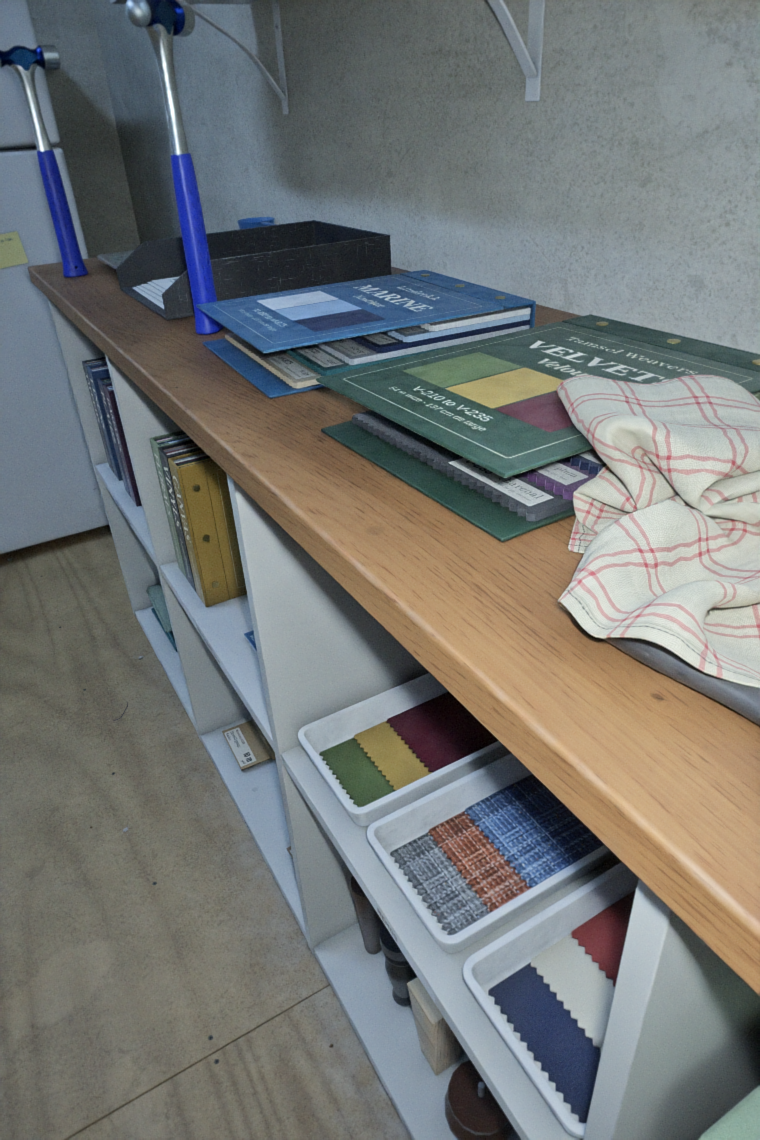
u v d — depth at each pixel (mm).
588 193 847
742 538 412
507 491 485
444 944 639
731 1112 417
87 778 1512
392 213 1203
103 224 2554
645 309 827
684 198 745
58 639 1925
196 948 1191
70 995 1137
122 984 1148
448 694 928
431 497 499
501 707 335
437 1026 847
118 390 1093
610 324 682
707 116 699
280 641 797
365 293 848
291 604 782
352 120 1222
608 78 779
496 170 965
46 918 1250
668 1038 383
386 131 1149
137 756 1557
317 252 1042
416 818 751
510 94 904
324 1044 1059
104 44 2288
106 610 2028
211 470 1042
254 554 732
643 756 298
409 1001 989
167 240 1172
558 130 857
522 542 446
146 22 729
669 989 349
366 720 886
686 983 358
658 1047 382
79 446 2213
